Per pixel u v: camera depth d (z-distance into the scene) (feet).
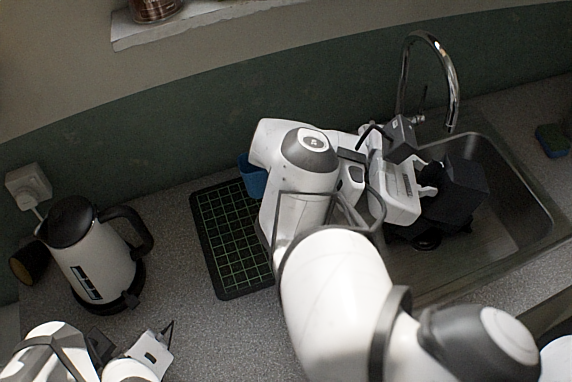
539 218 3.486
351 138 2.485
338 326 1.221
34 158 2.784
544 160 3.730
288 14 2.884
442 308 1.338
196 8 2.288
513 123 4.018
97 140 2.944
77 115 2.730
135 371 1.744
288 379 2.609
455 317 1.192
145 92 2.856
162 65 2.771
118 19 2.274
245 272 3.071
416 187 2.541
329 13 3.000
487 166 3.998
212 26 2.725
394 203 2.380
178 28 2.251
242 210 3.400
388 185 2.475
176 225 3.319
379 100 3.799
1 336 3.432
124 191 3.380
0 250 3.185
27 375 1.214
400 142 2.350
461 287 2.988
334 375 1.204
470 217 3.770
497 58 3.976
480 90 4.214
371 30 3.240
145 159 3.254
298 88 3.377
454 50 3.702
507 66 4.110
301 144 2.122
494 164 3.892
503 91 4.310
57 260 2.468
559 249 3.164
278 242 2.155
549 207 3.402
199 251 3.179
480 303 2.917
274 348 2.737
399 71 3.307
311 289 1.345
